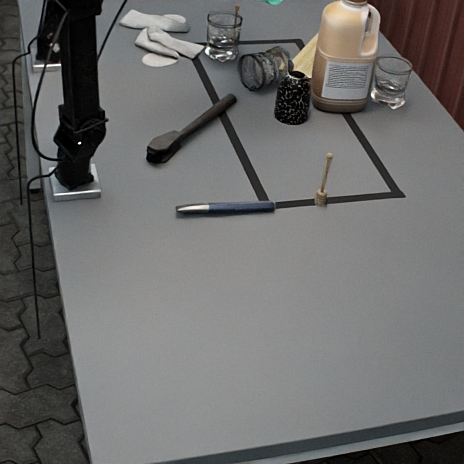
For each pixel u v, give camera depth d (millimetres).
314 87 1865
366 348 1348
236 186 1646
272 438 1198
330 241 1544
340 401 1260
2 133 3051
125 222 1536
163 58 2004
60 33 1415
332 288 1449
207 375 1278
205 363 1296
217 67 1998
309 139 1795
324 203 1623
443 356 1347
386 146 1801
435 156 1789
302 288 1443
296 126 1829
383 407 1257
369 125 1859
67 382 2206
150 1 2250
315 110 1887
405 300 1441
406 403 1267
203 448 1175
